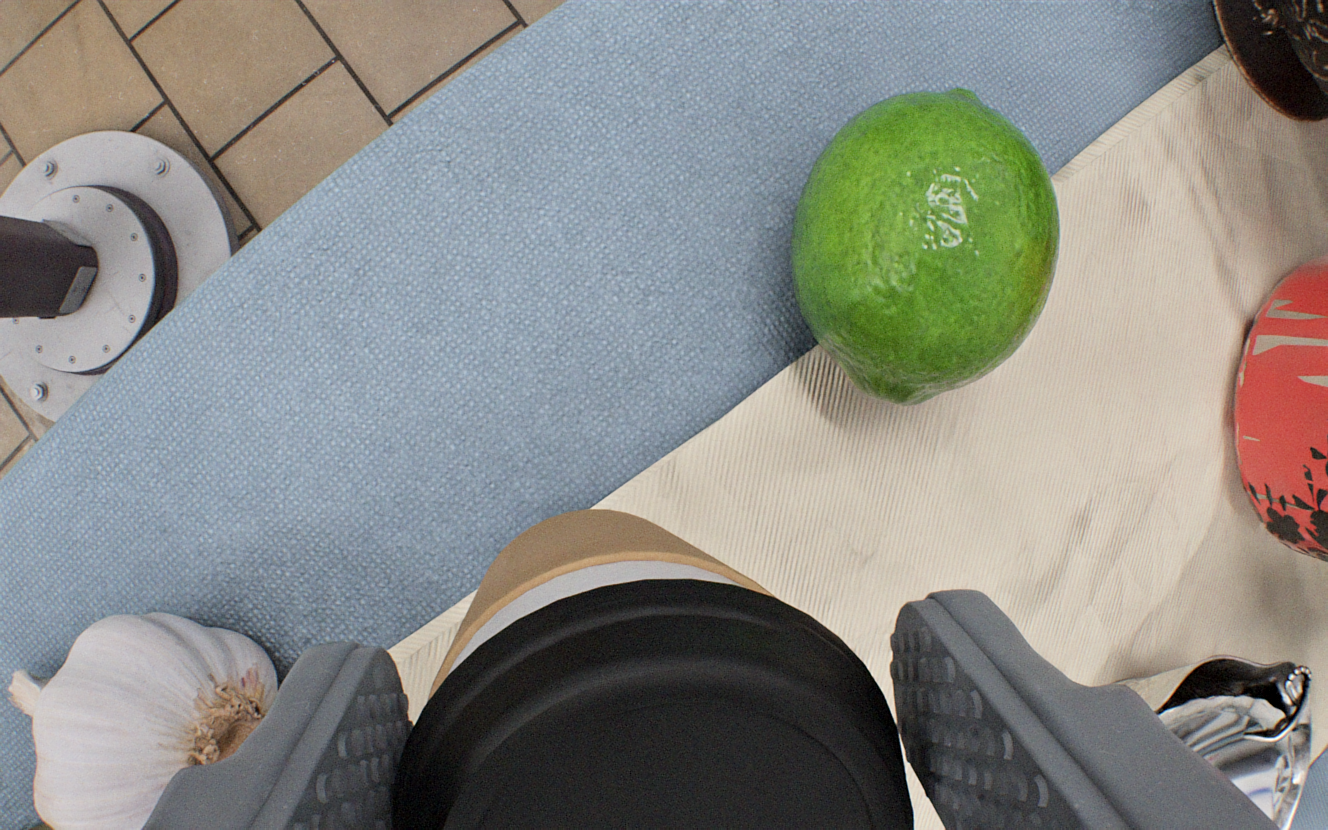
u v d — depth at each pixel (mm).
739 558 206
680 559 126
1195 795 65
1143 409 223
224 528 186
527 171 189
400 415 190
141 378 180
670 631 98
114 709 139
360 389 188
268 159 1011
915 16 201
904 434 210
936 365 165
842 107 200
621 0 189
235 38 982
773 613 105
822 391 205
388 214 185
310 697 96
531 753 92
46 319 879
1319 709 255
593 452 199
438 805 92
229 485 185
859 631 215
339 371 187
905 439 210
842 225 161
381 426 190
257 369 183
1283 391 203
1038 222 158
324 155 1024
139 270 896
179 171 948
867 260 158
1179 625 235
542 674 94
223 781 77
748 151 197
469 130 186
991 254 154
